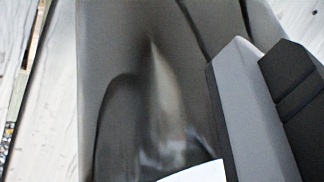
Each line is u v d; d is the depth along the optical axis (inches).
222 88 2.44
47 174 10.44
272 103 2.24
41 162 10.13
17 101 35.63
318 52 8.77
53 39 7.95
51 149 9.87
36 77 8.49
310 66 2.16
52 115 9.18
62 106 9.04
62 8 7.54
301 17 8.14
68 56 8.23
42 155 9.97
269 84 2.38
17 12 7.49
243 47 2.62
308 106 2.01
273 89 2.32
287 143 1.98
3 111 8.97
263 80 2.42
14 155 9.89
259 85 2.30
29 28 7.75
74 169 10.40
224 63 2.57
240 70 2.38
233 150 2.04
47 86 8.65
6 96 8.71
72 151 9.98
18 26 7.68
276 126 2.03
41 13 27.67
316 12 8.06
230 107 2.26
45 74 8.45
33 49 29.42
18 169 10.22
